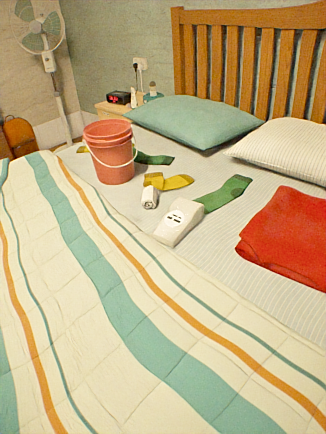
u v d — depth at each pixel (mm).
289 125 1128
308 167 944
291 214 838
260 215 808
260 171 1087
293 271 696
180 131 1255
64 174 1083
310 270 688
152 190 961
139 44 1887
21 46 2008
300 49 1155
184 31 1526
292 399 442
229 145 1283
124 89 2234
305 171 955
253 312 576
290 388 458
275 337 538
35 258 763
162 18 1644
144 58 1894
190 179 1064
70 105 2774
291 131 1082
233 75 1464
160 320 593
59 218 896
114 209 885
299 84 1244
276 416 426
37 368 527
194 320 587
